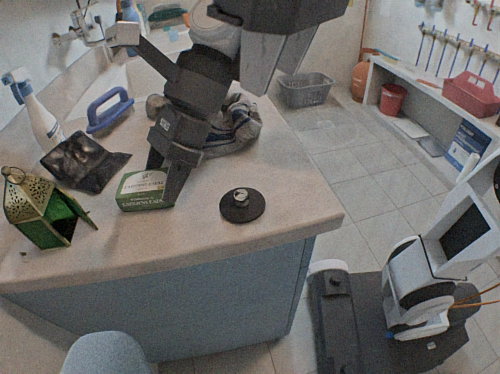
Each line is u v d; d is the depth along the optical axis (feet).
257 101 2.000
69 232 1.119
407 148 6.128
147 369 0.762
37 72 1.759
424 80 5.050
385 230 4.398
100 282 1.128
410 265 1.652
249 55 0.531
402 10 5.798
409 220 4.501
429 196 4.896
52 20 1.985
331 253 4.167
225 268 1.285
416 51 5.885
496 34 3.540
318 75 8.199
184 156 1.050
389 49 6.914
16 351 1.001
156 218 1.179
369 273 3.270
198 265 1.203
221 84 1.072
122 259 1.015
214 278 1.338
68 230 1.111
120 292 1.238
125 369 0.735
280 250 1.289
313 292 3.303
